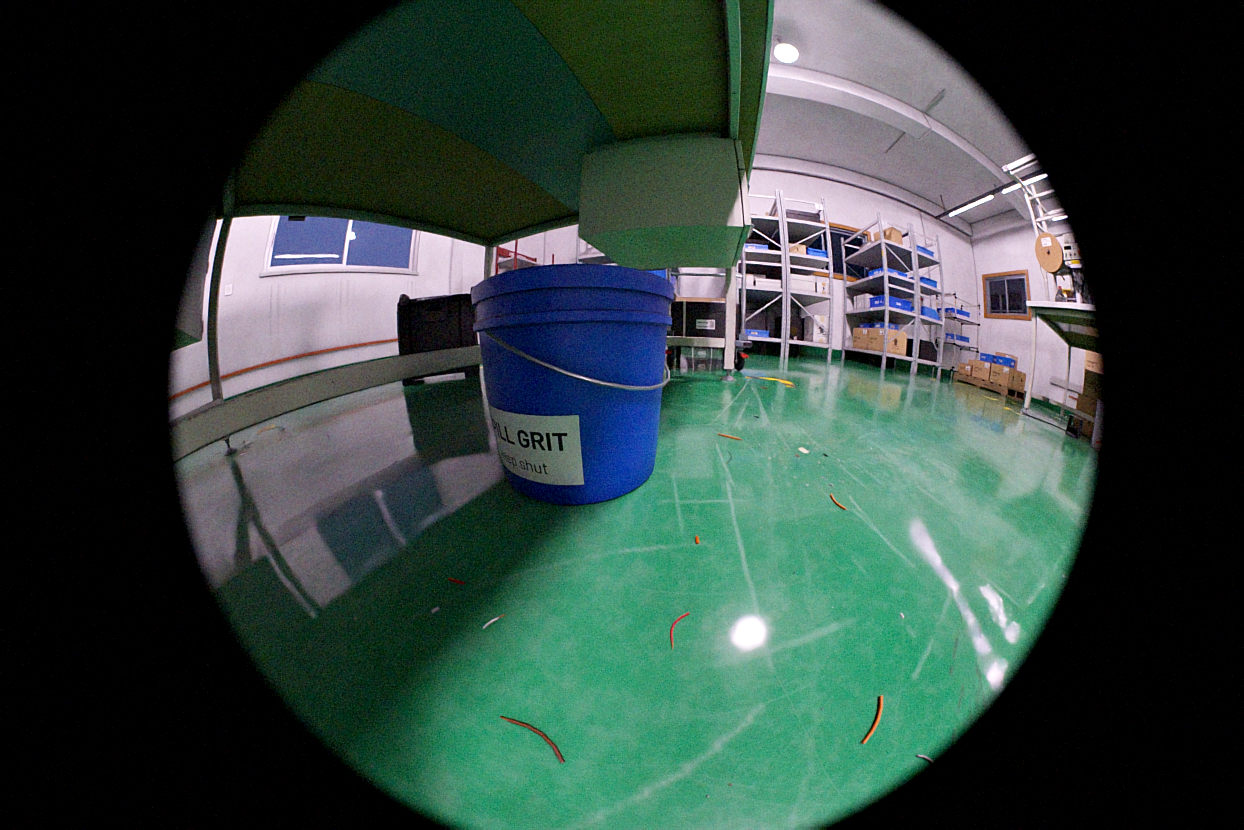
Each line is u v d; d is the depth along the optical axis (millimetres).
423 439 404
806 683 69
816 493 262
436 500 240
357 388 210
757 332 2664
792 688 69
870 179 2206
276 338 658
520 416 233
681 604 147
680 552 200
